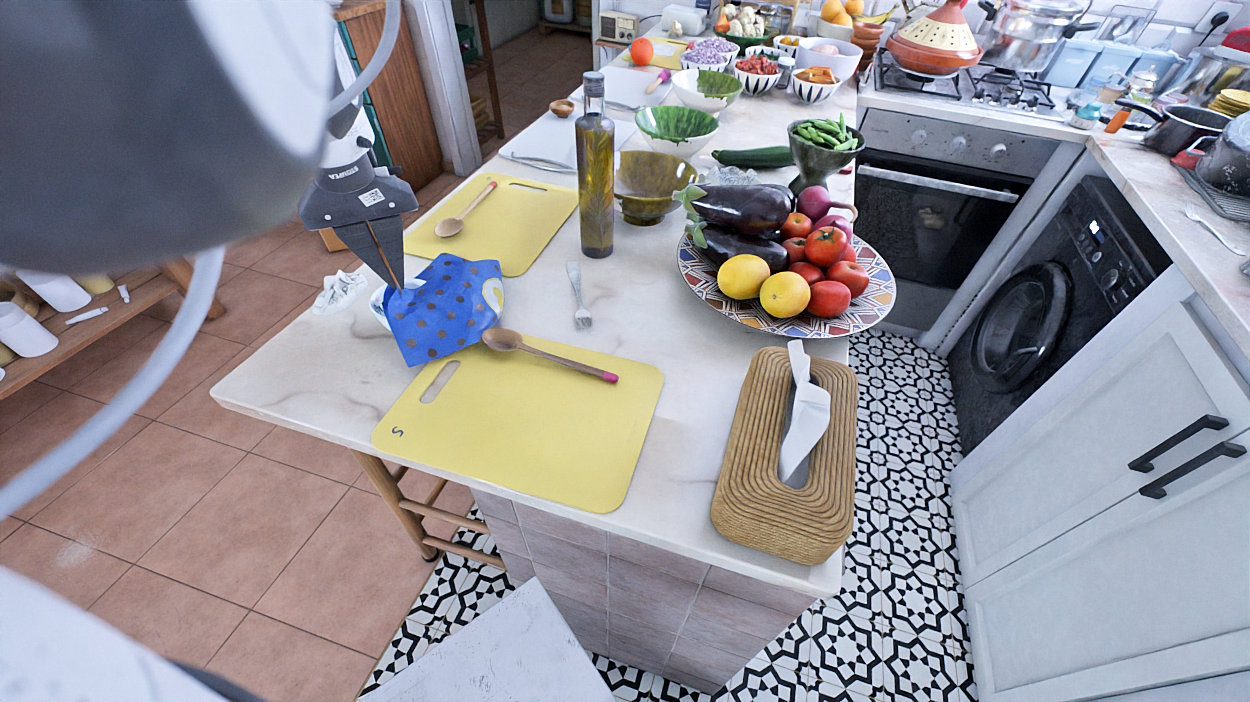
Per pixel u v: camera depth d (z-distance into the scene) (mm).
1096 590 1029
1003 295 1734
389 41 280
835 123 982
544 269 840
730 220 772
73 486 1508
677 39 1843
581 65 4483
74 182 58
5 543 1384
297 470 1594
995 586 1326
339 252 2381
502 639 572
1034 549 1222
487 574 1414
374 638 1286
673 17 1868
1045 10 1521
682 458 603
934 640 1374
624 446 604
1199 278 978
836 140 977
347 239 567
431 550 1387
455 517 1142
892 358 2136
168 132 59
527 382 662
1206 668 778
